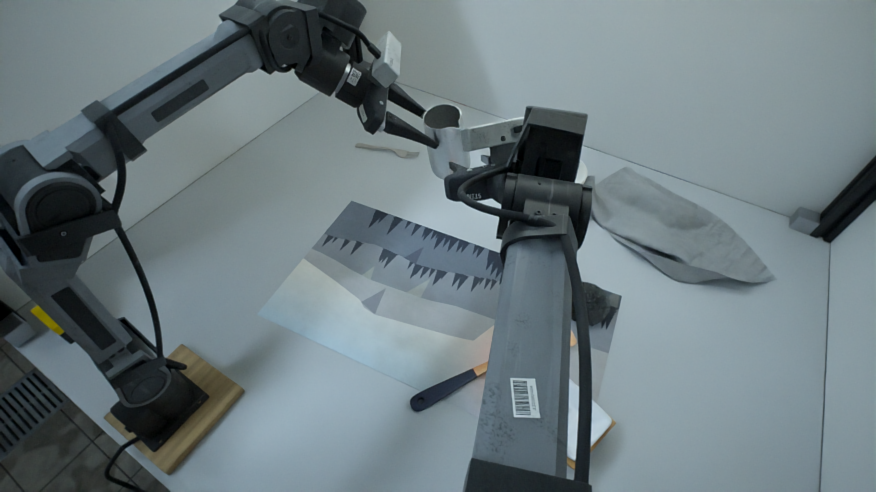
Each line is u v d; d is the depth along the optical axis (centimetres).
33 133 71.0
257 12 45.0
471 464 21.9
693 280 82.8
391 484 61.7
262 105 109.9
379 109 55.7
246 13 45.4
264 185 100.9
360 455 64.2
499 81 111.0
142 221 93.7
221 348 75.0
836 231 87.8
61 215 38.3
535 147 39.7
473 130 47.2
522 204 35.3
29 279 40.1
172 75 40.5
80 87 74.2
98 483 130.9
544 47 99.1
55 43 68.7
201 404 67.2
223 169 104.4
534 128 39.2
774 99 82.1
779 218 94.6
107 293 82.0
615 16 87.2
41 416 152.2
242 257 87.5
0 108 66.0
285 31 47.1
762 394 69.9
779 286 83.2
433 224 93.3
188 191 99.6
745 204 97.3
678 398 69.5
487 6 99.7
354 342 75.6
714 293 82.2
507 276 31.2
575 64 97.9
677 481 61.9
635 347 75.2
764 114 84.6
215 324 77.9
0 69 64.1
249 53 46.0
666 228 92.0
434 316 78.9
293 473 62.6
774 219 94.4
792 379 71.5
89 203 39.7
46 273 40.7
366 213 95.0
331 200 97.8
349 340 75.8
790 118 82.7
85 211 39.7
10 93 66.3
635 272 85.3
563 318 28.4
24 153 38.7
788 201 92.9
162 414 63.0
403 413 68.1
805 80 77.6
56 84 71.0
